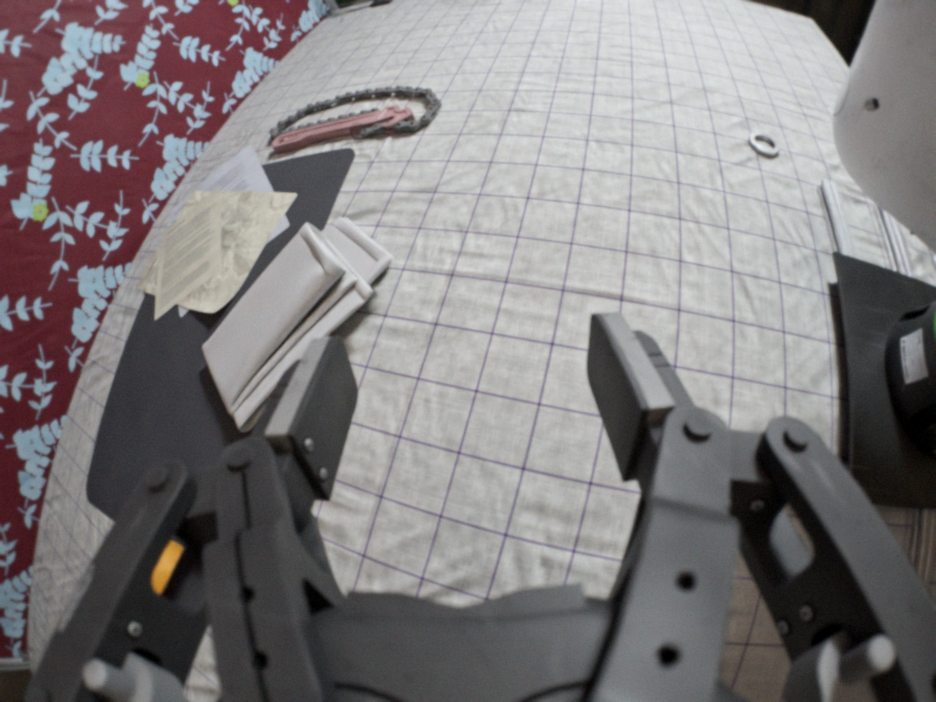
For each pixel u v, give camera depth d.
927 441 0.191
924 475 0.192
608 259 0.375
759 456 0.056
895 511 0.210
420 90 0.542
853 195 0.333
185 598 0.059
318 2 0.824
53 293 0.451
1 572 0.330
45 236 0.415
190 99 0.610
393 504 0.331
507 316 0.375
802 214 0.342
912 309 0.230
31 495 0.418
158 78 0.523
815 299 0.306
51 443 0.466
